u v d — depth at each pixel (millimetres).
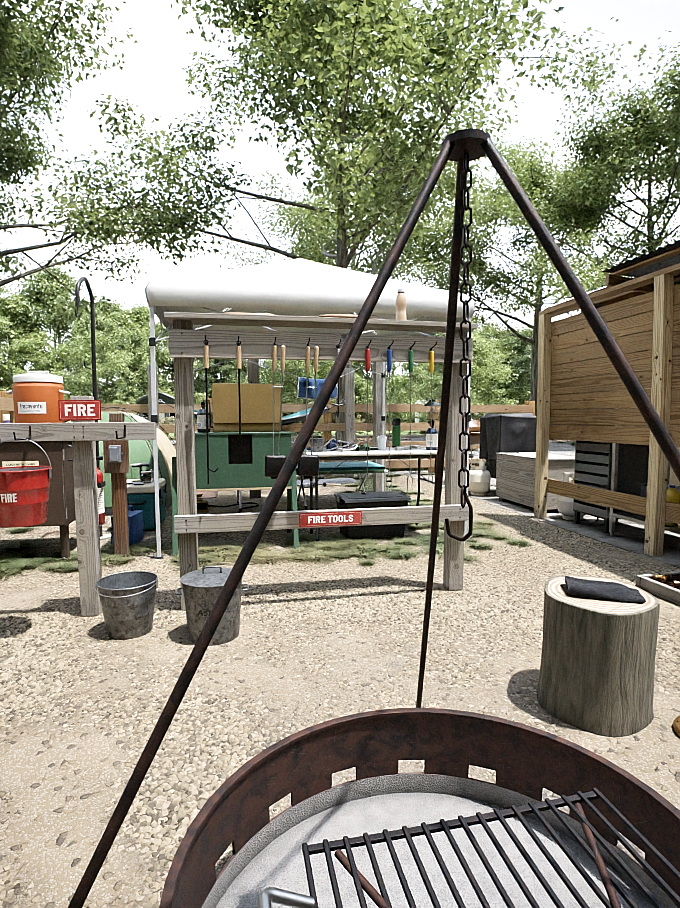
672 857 877
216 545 3854
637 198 17657
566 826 726
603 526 4554
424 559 3551
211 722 1619
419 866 663
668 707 1661
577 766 1076
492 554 3668
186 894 819
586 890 959
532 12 6673
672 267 3304
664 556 3529
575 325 4465
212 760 1433
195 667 574
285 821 1126
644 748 1451
